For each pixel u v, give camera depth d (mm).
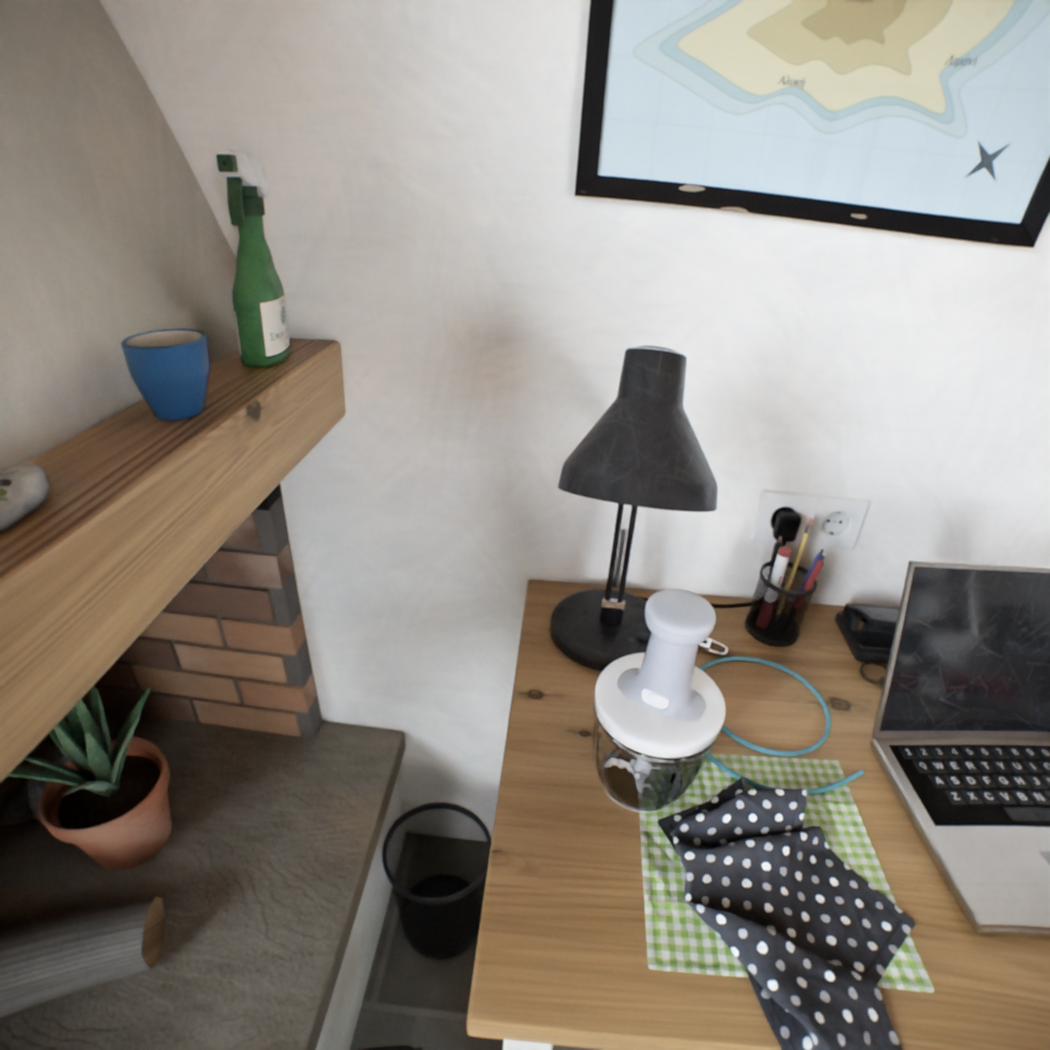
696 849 557
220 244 731
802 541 860
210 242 711
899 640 676
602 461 471
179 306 634
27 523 368
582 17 611
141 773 900
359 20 623
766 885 541
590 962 491
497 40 626
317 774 1075
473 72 643
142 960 743
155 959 778
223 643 1038
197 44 642
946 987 486
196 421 531
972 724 704
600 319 776
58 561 353
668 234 718
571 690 775
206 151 696
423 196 713
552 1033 446
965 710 699
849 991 464
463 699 1130
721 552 937
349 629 1063
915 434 821
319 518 953
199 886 876
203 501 512
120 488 416
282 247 750
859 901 543
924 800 629
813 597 969
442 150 685
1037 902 537
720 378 803
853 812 631
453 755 1213
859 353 772
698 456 481
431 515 937
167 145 671
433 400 845
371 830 989
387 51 636
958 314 736
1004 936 524
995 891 544
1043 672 692
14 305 449
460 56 635
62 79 550
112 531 399
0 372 427
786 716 753
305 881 901
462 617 1032
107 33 625
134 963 740
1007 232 666
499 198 710
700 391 814
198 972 778
